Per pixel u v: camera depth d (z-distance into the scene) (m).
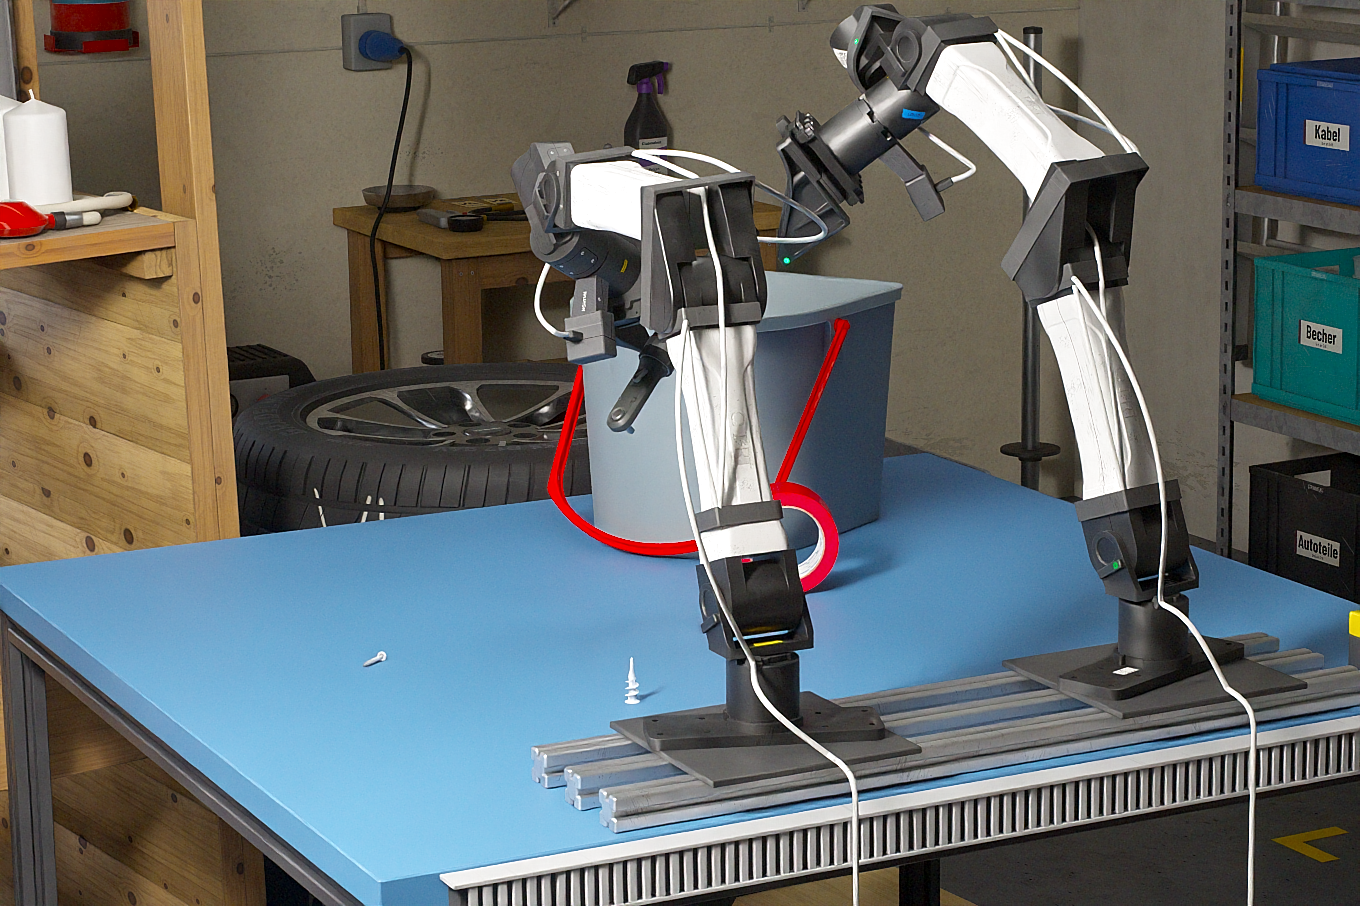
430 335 7.062
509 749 2.966
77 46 6.432
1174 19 7.356
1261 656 3.110
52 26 6.464
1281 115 6.274
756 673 2.809
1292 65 6.263
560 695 3.130
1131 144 3.124
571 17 7.085
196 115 3.784
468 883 2.631
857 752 2.817
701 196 2.902
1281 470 6.499
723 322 2.849
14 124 3.772
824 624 3.363
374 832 2.747
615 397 3.632
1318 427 6.220
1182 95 7.361
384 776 2.895
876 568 3.584
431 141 6.986
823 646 3.283
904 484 3.980
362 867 2.664
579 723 3.040
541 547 3.701
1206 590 3.471
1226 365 6.470
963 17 3.153
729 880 2.738
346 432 4.310
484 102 7.026
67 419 4.139
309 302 6.922
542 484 4.074
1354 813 5.573
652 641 3.311
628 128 7.103
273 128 6.819
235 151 6.790
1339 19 6.862
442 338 7.077
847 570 3.578
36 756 3.661
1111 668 3.019
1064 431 7.862
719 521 2.833
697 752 2.825
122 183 6.691
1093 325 3.018
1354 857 5.357
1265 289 6.381
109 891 4.267
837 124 3.198
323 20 6.828
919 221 7.575
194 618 3.425
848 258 7.506
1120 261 3.045
